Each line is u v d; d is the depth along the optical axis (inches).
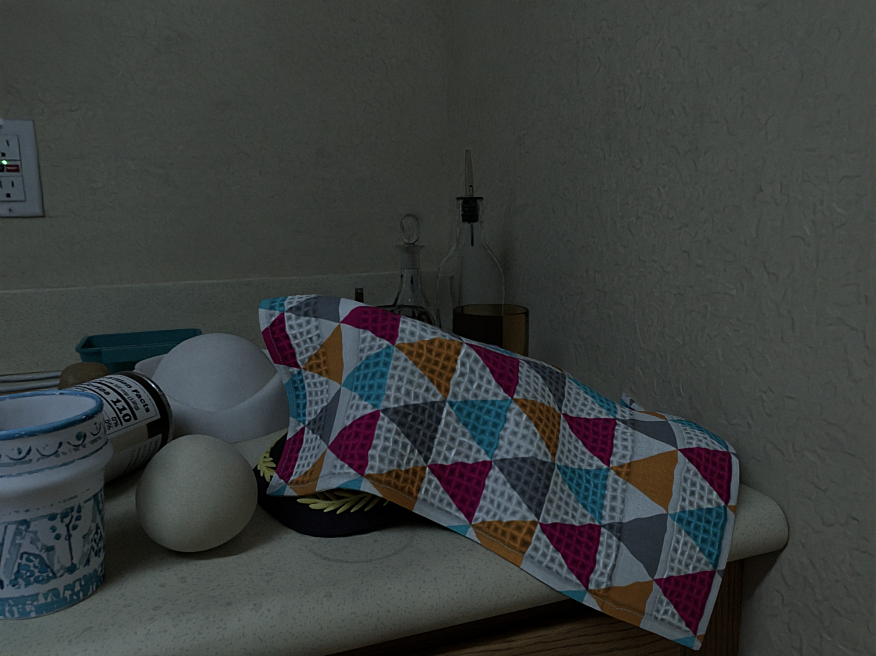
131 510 18.38
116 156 33.98
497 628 17.21
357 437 16.30
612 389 25.62
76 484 13.54
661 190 22.19
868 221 15.56
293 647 13.92
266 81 35.77
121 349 30.41
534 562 15.74
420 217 39.79
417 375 16.96
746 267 19.05
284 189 36.96
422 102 38.74
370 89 37.64
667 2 21.29
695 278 21.00
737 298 19.45
